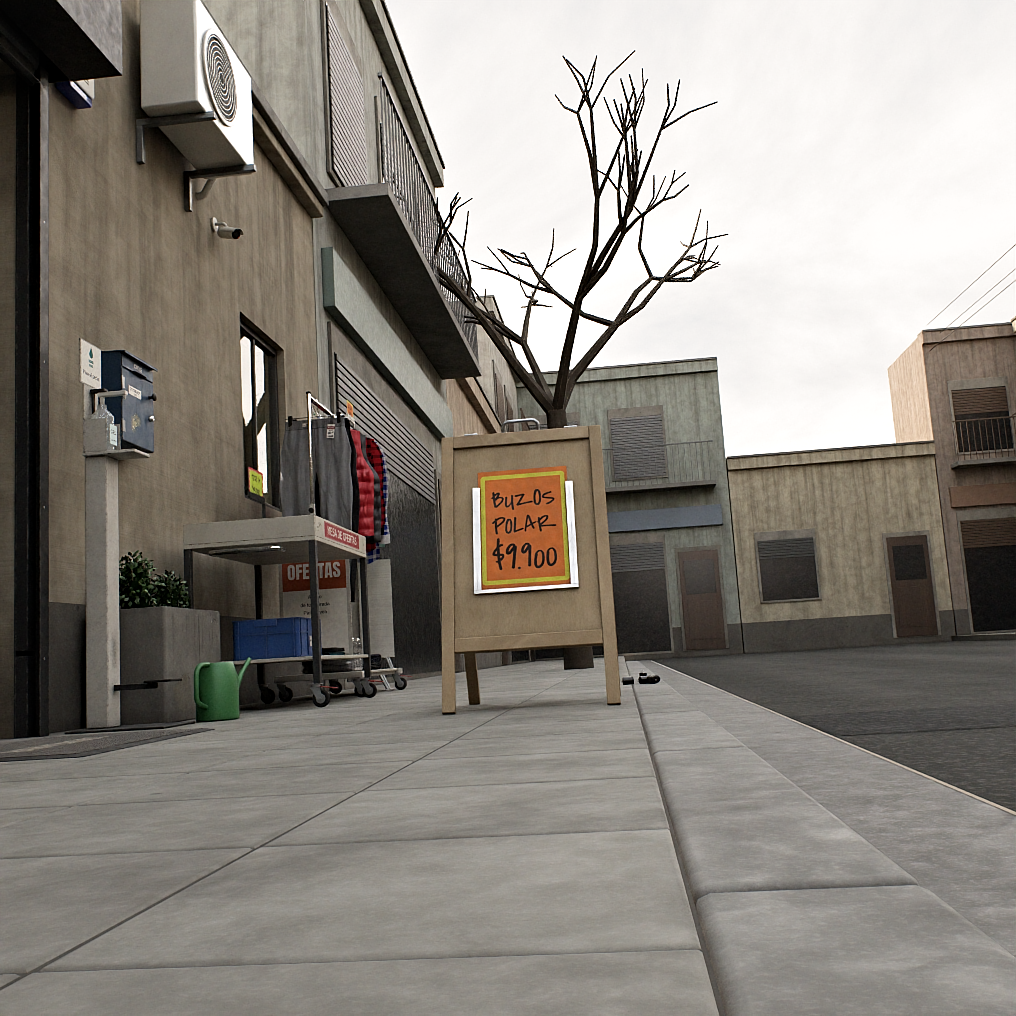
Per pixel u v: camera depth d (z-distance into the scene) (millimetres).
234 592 5477
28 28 3518
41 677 3436
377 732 2602
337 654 5089
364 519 5915
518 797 1256
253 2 7857
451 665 3262
